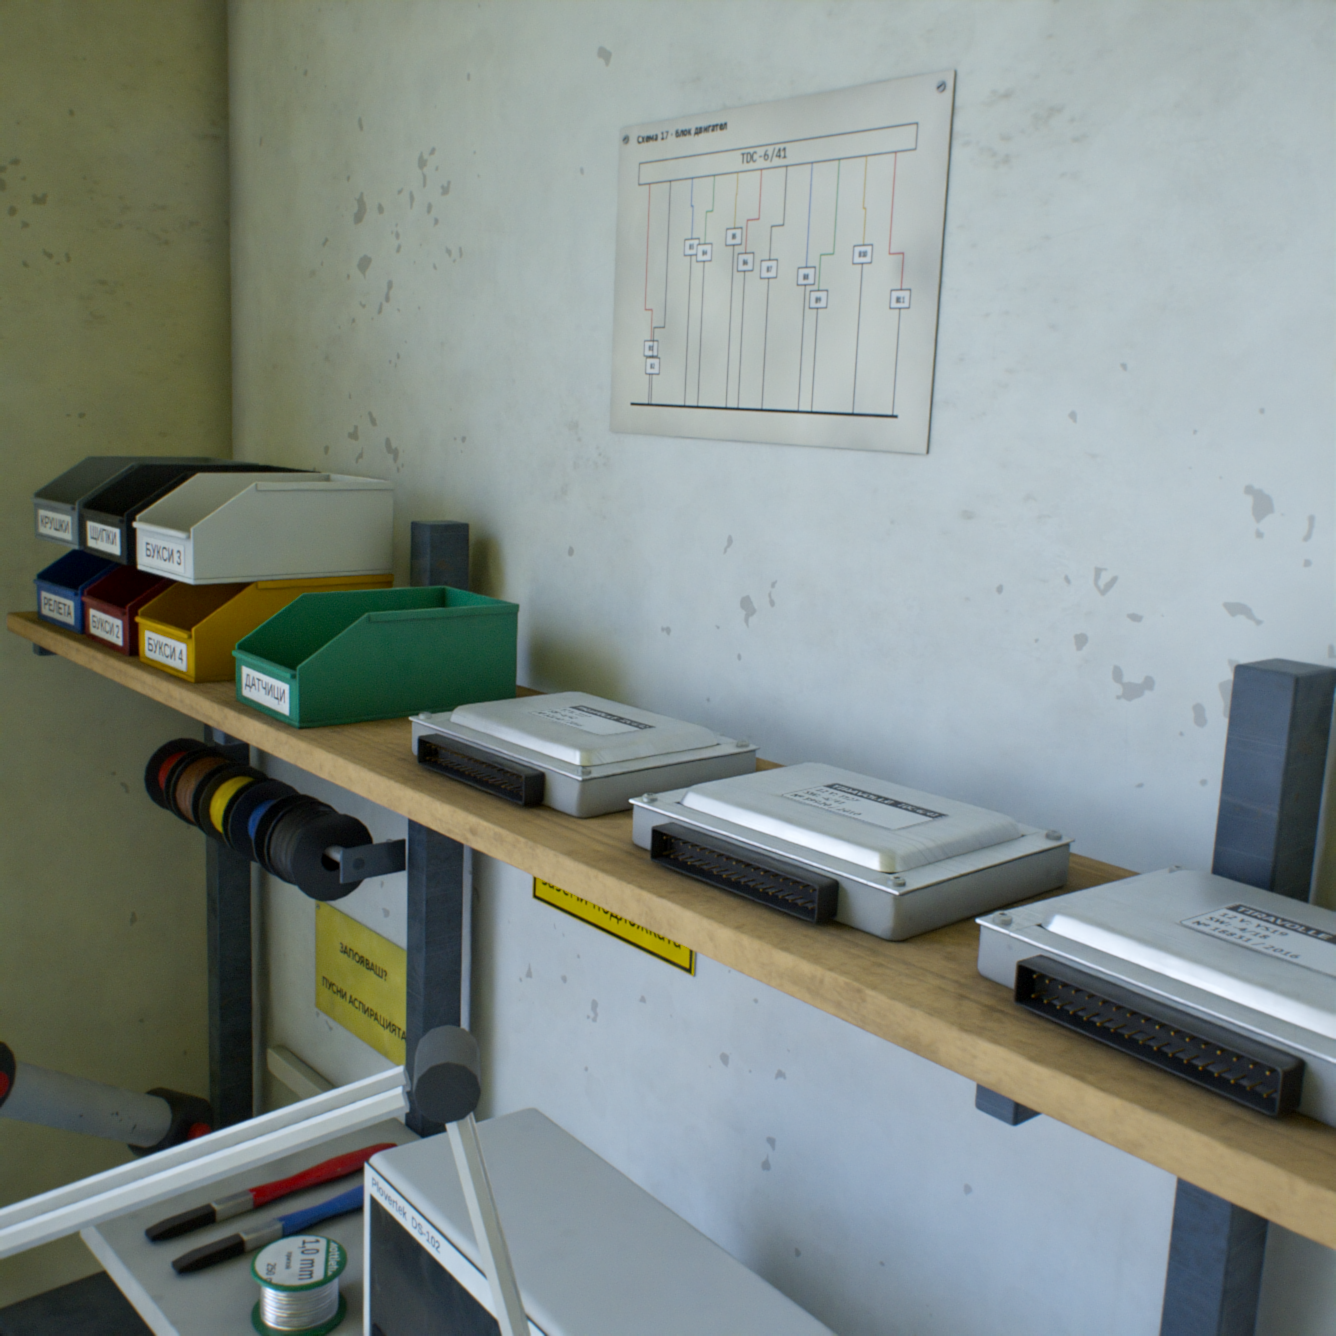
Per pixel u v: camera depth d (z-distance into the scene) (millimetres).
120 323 1470
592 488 1094
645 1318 759
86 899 1544
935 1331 903
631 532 1064
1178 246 720
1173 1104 492
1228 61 693
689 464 1009
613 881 700
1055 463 785
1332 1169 454
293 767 1519
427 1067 562
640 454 1048
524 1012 1225
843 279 886
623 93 1029
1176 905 593
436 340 1241
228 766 1382
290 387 1452
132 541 1186
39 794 1494
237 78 1483
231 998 1577
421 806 831
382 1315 905
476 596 1103
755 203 937
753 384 952
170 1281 1035
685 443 1010
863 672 903
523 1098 1238
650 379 1030
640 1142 1118
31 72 1380
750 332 950
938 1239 895
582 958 1155
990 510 820
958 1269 885
